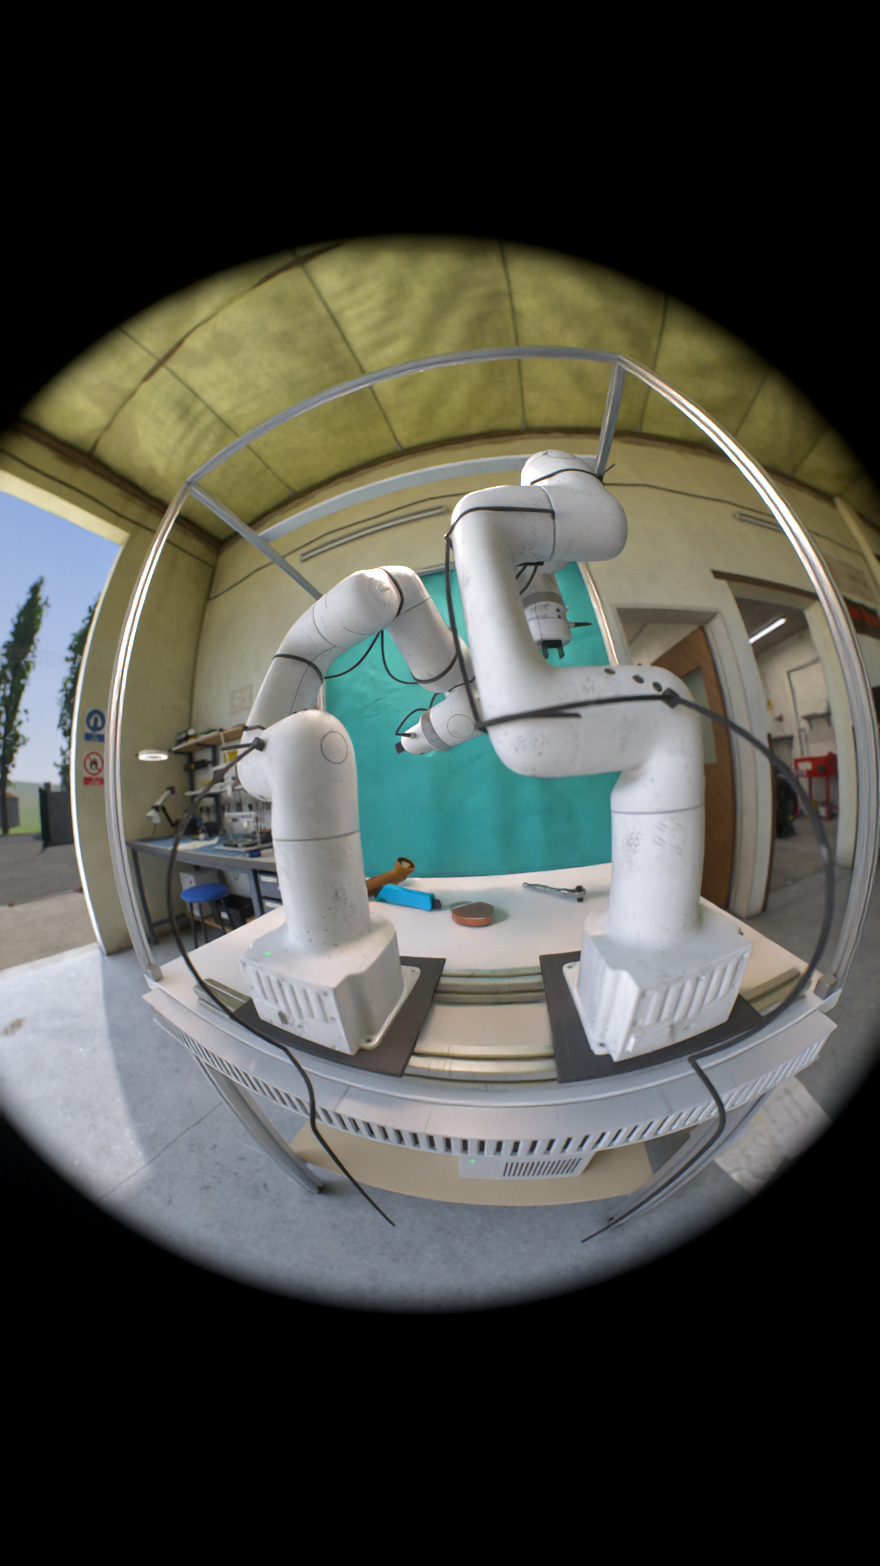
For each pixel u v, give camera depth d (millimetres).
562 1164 185
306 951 210
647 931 154
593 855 664
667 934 144
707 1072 76
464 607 208
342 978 176
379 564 1746
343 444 1467
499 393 985
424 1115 123
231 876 2102
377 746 818
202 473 274
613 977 138
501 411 1178
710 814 1486
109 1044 470
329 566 1868
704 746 1653
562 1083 113
